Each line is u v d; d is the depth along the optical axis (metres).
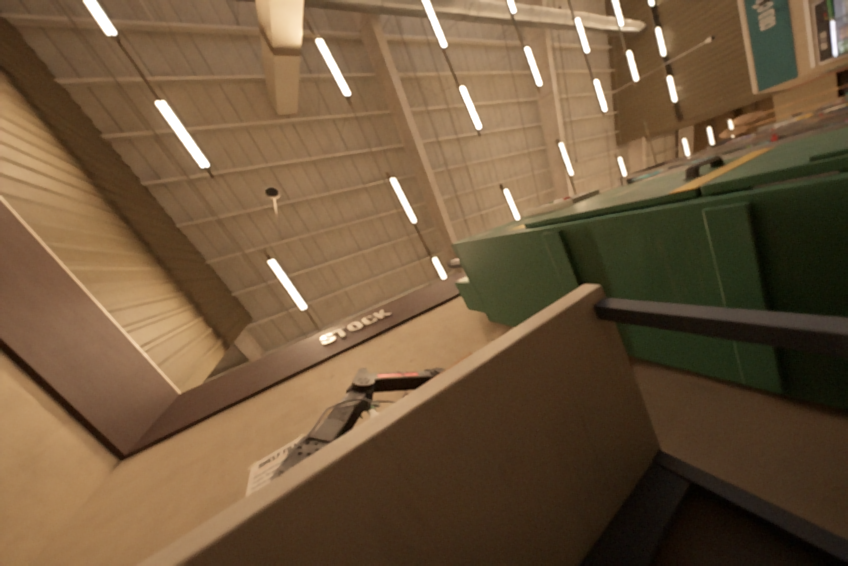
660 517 0.454
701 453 0.574
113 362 1.625
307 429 1.101
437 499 0.309
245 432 1.228
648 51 10.016
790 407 0.608
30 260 1.541
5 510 0.885
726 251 0.543
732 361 0.660
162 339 2.343
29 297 1.394
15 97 2.692
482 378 0.340
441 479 0.311
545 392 0.395
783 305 0.535
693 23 8.897
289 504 0.238
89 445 1.241
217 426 1.368
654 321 0.379
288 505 0.238
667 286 0.684
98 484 1.176
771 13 7.710
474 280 1.405
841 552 0.358
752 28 8.069
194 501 0.904
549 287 1.010
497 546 0.351
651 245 0.662
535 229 0.919
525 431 0.375
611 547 0.437
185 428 1.442
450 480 0.317
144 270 2.882
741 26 8.225
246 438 1.177
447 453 0.315
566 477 0.416
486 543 0.342
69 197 2.429
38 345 1.283
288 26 3.646
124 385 1.593
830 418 0.563
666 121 10.643
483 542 0.340
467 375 0.329
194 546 0.215
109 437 1.317
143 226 3.617
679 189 0.621
